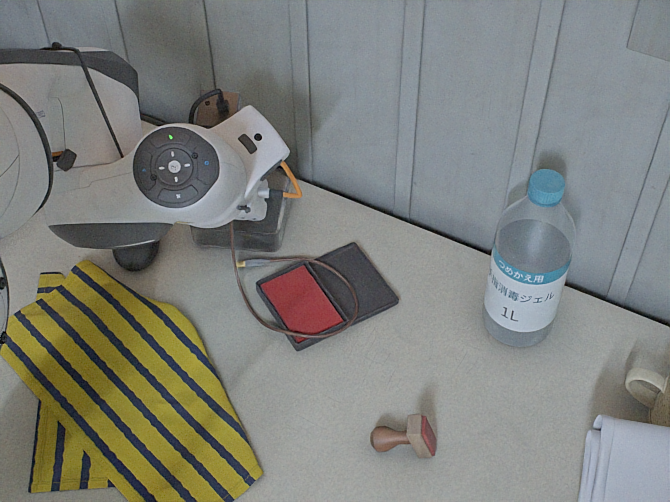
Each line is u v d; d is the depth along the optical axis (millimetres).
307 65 1204
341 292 1210
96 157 849
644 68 971
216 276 1231
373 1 1085
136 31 1329
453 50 1077
